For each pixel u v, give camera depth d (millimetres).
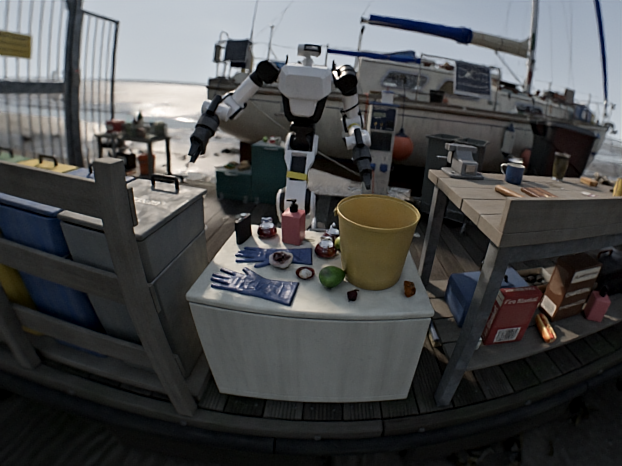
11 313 367
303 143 1343
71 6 1412
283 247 899
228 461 743
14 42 985
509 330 787
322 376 663
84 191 390
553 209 575
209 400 582
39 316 401
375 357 676
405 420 660
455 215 2320
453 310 955
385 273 730
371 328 648
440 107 3180
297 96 1210
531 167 2890
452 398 755
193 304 551
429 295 1088
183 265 683
